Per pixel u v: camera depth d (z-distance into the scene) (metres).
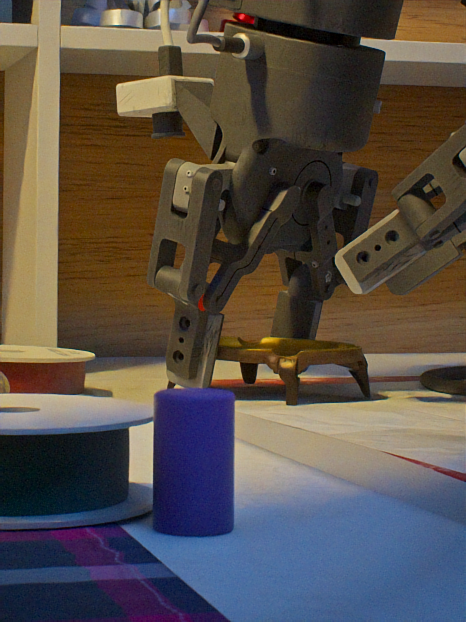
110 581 0.318
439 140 0.965
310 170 0.696
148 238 0.915
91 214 0.906
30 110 0.800
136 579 0.321
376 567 0.338
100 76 0.910
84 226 0.905
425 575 0.330
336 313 0.944
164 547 0.358
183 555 0.349
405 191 0.616
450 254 0.679
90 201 0.907
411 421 0.604
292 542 0.365
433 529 0.382
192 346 0.668
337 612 0.297
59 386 0.666
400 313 0.955
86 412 0.405
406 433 0.568
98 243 0.907
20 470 0.378
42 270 0.777
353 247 0.647
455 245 0.679
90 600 0.302
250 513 0.402
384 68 0.865
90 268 0.905
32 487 0.379
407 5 0.962
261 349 0.663
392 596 0.311
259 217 0.671
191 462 0.371
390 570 0.335
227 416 0.375
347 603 0.304
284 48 0.651
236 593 0.312
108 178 0.910
